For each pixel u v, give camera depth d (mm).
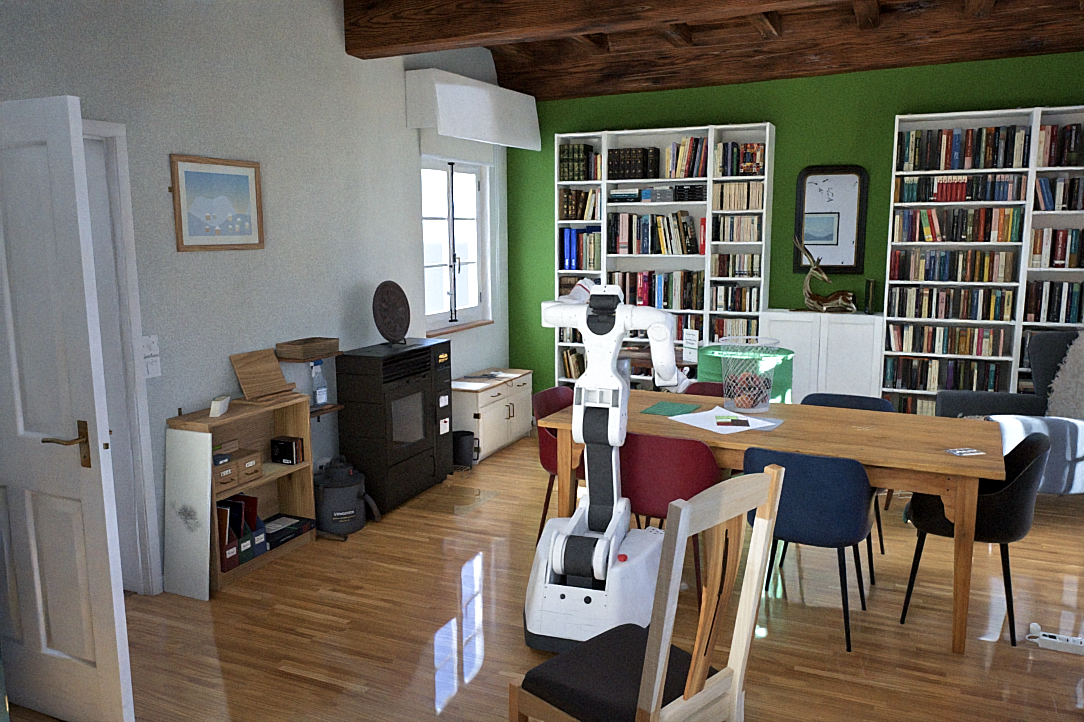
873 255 5848
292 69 4483
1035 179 5380
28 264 2586
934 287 5582
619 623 3141
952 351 5507
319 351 4533
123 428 3726
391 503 4945
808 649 3315
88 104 3398
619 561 3242
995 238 5313
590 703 2115
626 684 2180
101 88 3448
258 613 3652
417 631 3481
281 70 4407
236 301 4211
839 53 5629
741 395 4075
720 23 5788
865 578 3979
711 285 6130
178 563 3833
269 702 2965
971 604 3700
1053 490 4505
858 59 5590
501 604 3726
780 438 3589
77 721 2818
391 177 5388
